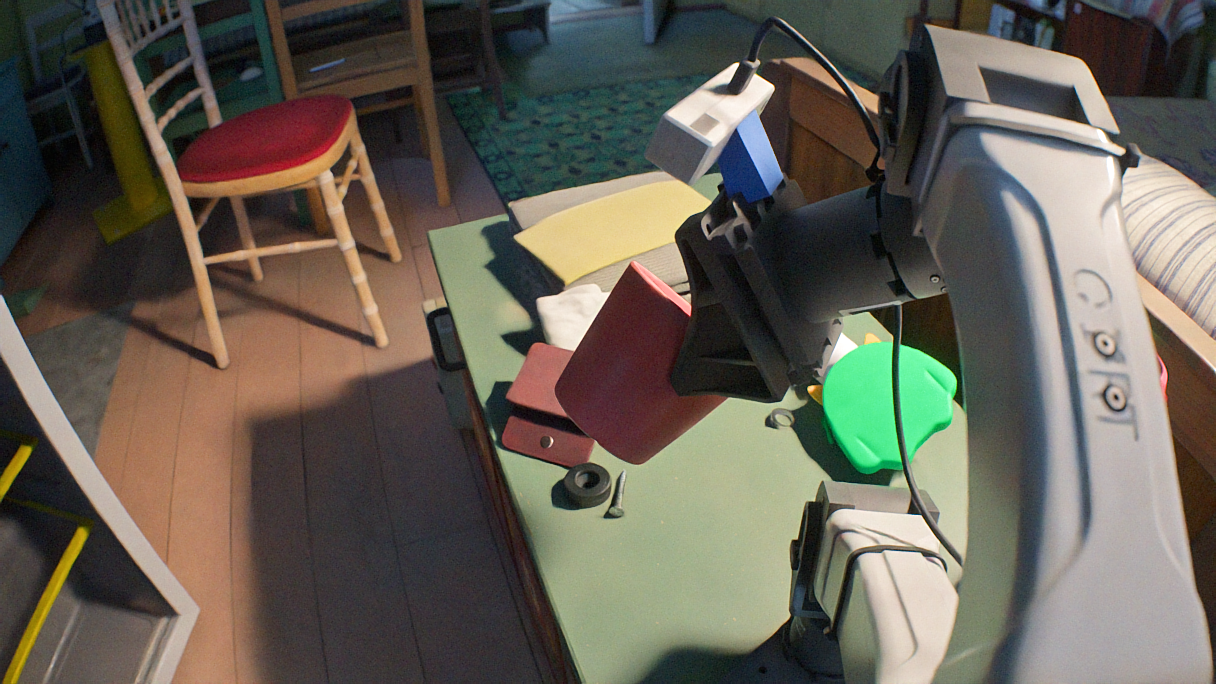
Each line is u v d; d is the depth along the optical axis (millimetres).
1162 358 475
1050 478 130
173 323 1691
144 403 1449
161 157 1213
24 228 2168
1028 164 175
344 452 1322
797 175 1037
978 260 184
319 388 1468
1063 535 122
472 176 2209
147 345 1624
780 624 486
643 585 521
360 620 1036
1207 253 513
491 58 2397
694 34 3442
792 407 659
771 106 1029
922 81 218
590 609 507
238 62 1919
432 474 1275
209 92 1439
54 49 2733
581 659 475
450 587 1087
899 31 2575
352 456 1314
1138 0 1402
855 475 590
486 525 1183
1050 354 145
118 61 1051
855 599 301
